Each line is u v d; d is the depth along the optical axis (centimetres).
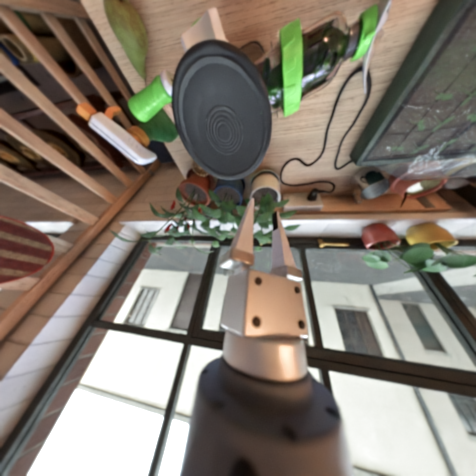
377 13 14.5
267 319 7.7
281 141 35.8
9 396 33.9
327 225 46.5
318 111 29.7
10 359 35.4
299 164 40.8
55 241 47.5
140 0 20.6
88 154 74.5
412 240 41.2
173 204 35.5
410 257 31.3
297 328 8.6
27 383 36.5
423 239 38.6
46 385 38.8
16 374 34.8
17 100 96.8
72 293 44.9
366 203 45.8
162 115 27.4
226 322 8.8
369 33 15.0
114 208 65.4
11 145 79.0
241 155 17.9
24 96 94.3
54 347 41.2
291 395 5.7
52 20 45.9
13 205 93.5
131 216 65.2
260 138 15.6
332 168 40.9
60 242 48.6
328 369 32.7
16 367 34.8
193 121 14.9
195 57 10.8
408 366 31.1
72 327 45.0
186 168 46.1
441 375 29.6
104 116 19.2
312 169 41.8
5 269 37.1
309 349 35.2
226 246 59.1
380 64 23.5
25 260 40.2
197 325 42.3
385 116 25.7
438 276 40.6
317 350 34.9
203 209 33.6
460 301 36.5
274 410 5.3
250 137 15.9
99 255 52.9
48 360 40.0
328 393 7.1
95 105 63.1
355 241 50.7
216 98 13.2
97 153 59.0
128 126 72.2
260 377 6.0
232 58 10.6
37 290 43.4
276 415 5.2
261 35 22.2
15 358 35.4
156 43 23.9
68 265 50.2
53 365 41.0
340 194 49.2
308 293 43.3
